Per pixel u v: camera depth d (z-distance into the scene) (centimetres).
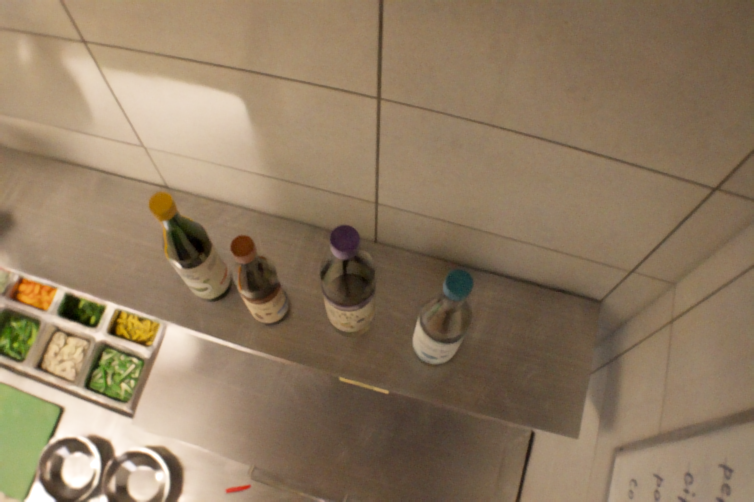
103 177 106.3
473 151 69.7
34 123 96.4
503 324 94.9
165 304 96.2
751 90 47.6
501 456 140.6
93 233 101.6
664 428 73.5
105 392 152.3
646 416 80.5
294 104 71.3
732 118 51.3
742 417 54.2
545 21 48.8
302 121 74.3
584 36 48.8
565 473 110.1
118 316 162.0
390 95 64.7
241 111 75.9
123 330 160.0
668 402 74.7
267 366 149.7
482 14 50.3
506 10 49.0
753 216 63.3
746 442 52.7
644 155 60.4
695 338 72.0
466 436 142.6
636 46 47.9
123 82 76.8
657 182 63.7
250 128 79.2
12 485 136.7
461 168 73.8
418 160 75.0
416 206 86.1
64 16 66.2
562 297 96.6
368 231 98.2
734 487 52.3
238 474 140.7
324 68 63.5
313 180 87.8
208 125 81.4
